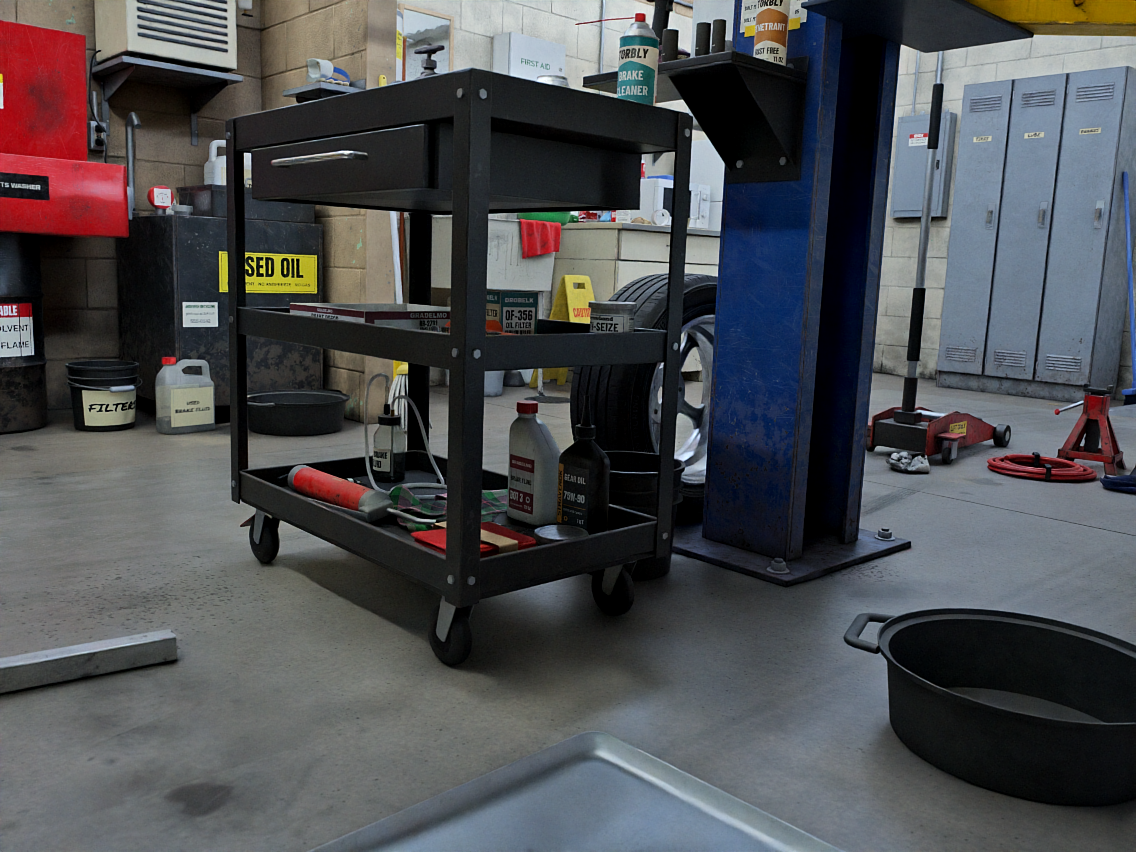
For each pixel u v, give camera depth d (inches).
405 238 192.10
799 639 67.53
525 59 198.49
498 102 53.58
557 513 70.04
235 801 44.71
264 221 145.95
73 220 129.62
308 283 152.17
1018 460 135.36
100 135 150.16
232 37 149.17
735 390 86.31
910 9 73.30
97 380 134.14
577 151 62.87
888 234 263.71
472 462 55.63
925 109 253.30
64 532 86.48
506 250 179.15
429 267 87.96
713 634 67.85
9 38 136.66
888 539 91.79
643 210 218.41
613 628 68.27
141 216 145.68
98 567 77.21
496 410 170.69
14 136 139.79
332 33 149.07
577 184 63.27
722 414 87.60
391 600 72.22
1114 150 204.97
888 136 85.40
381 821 41.69
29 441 127.02
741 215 84.36
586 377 91.69
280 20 161.08
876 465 132.94
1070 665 57.88
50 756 48.06
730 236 85.41
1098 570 87.00
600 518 68.48
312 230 151.41
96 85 150.61
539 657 62.66
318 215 156.64
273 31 163.18
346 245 150.84
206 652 61.43
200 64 147.17
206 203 142.94
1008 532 99.29
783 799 46.69
